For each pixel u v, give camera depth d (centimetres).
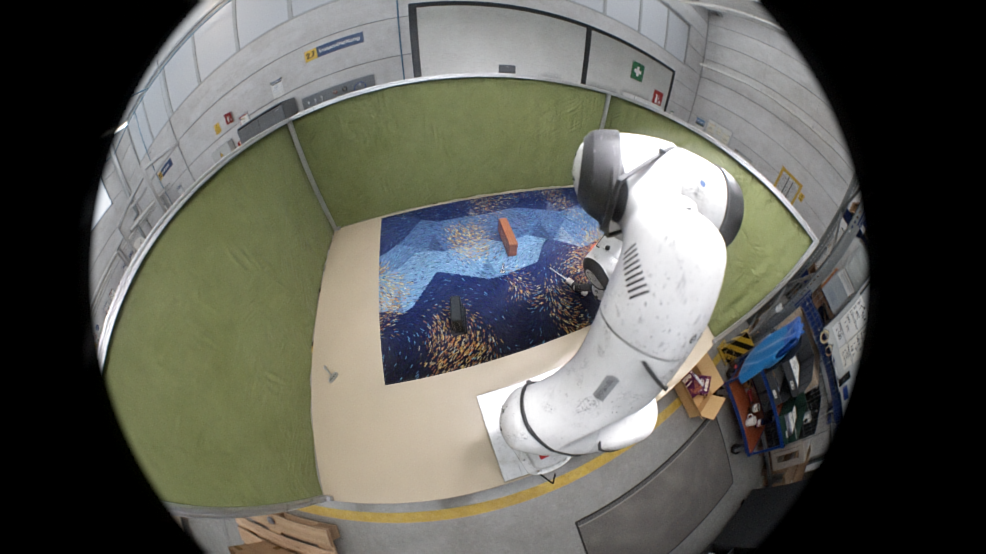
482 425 53.6
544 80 76.8
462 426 53.4
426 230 105.6
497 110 88.1
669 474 72.6
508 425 23.8
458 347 69.0
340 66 171.0
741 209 10.6
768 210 28.6
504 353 67.6
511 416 24.2
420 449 48.4
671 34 146.2
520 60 82.4
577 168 19.7
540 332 71.8
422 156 97.6
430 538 64.9
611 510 68.0
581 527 64.3
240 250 37.5
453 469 45.1
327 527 51.8
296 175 70.2
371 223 111.6
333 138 74.2
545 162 118.6
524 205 118.5
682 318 11.0
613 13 146.5
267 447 26.1
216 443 12.2
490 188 123.7
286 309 56.7
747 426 54.0
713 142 42.9
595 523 64.0
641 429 20.0
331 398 55.4
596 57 80.7
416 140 90.2
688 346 11.5
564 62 84.5
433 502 82.9
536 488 88.3
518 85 79.5
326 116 65.1
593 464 93.6
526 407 23.8
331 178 88.1
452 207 117.6
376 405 55.9
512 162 114.0
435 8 51.0
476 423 53.9
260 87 128.3
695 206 12.8
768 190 26.2
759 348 70.5
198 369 16.1
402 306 78.7
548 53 79.6
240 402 24.9
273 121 157.6
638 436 20.0
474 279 86.3
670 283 11.3
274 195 54.9
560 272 88.1
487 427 52.0
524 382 60.1
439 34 63.7
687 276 10.4
